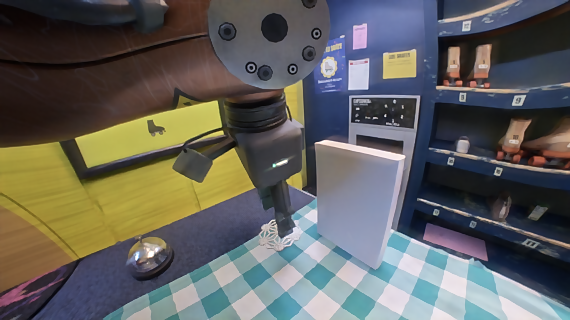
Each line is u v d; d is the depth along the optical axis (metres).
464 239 1.150
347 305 0.202
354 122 1.365
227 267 0.271
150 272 0.237
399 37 1.230
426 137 1.009
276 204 0.220
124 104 0.055
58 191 0.229
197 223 0.384
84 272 0.234
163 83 0.056
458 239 1.166
